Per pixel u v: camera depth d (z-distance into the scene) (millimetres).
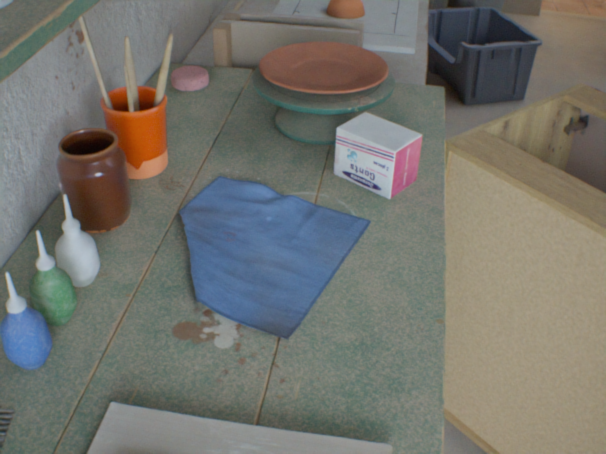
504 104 3381
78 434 735
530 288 1382
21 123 970
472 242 1468
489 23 3625
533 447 1538
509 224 1368
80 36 1113
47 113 1042
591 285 1258
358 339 855
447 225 1511
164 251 987
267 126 1282
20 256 974
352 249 996
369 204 1086
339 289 928
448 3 4498
